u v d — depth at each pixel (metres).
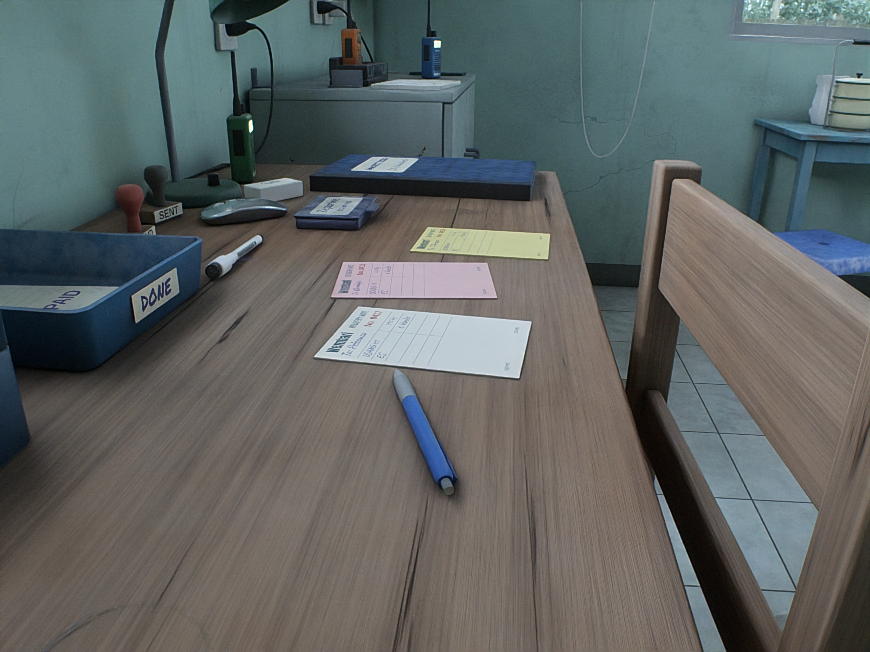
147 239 0.626
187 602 0.283
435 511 0.342
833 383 0.313
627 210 2.853
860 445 0.274
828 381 0.317
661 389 0.659
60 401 0.440
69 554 0.308
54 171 0.823
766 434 0.383
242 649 0.262
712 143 2.715
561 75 2.682
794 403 0.351
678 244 0.559
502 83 2.718
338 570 0.303
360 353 0.509
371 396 0.452
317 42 1.920
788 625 0.328
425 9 2.644
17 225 0.763
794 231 2.227
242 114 1.088
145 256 0.631
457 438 0.405
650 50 2.612
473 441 0.402
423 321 0.567
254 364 0.494
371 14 2.624
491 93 2.737
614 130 2.738
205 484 0.360
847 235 2.789
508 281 0.668
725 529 0.467
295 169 1.225
